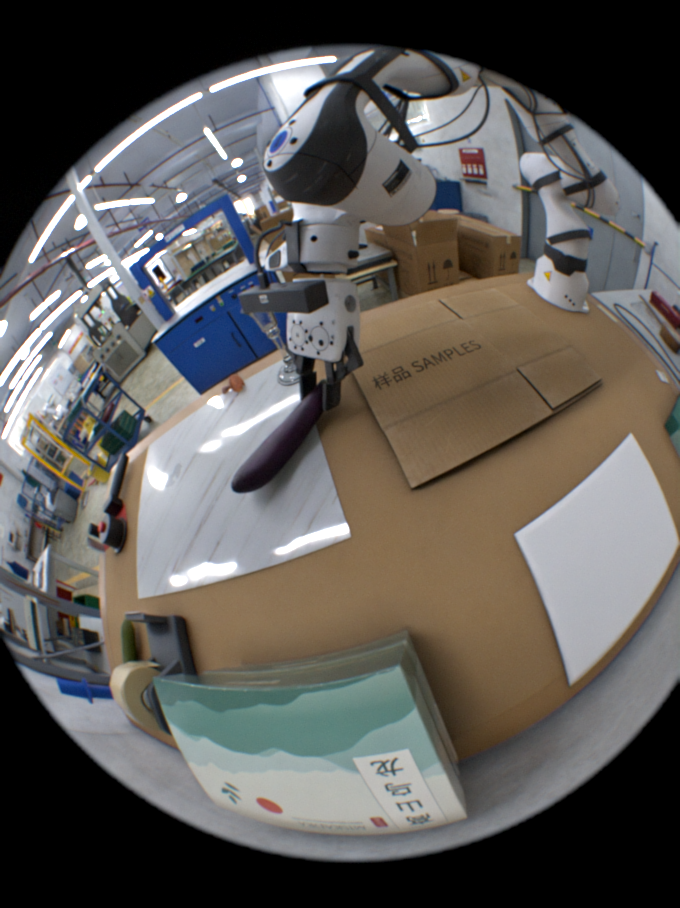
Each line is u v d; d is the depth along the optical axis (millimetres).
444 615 214
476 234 1308
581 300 339
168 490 402
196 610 274
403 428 319
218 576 293
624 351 281
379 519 284
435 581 234
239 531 320
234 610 266
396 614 227
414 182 129
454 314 413
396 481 301
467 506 263
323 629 236
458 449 285
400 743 69
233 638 246
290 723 85
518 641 173
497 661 169
